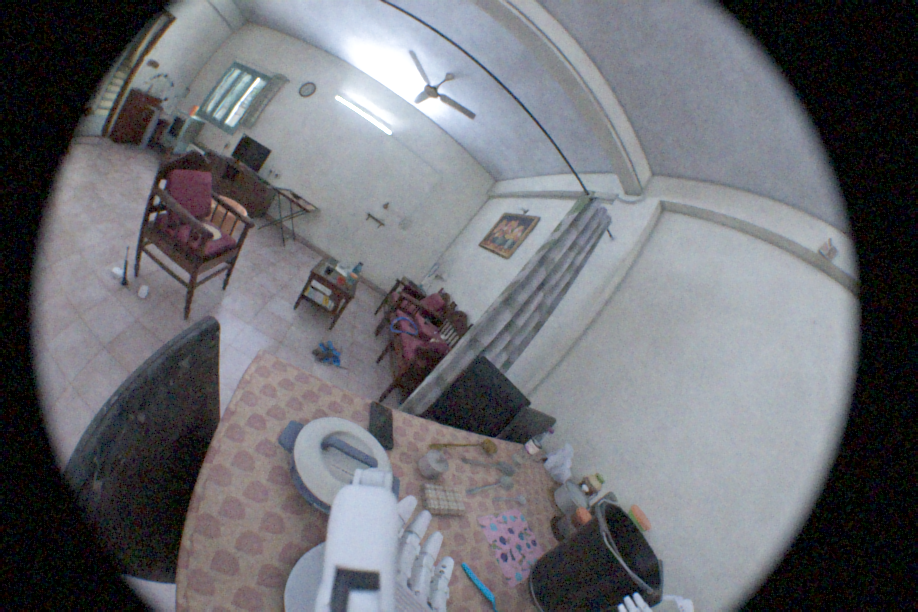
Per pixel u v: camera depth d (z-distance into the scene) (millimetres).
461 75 1669
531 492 709
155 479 78
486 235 3195
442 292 3405
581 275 1518
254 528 167
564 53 684
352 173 3143
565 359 1432
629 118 962
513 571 333
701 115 438
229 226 1450
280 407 398
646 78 553
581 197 1220
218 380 280
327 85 2262
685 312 870
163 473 99
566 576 247
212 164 876
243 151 2196
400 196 3539
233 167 2186
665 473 601
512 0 458
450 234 4070
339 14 978
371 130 2893
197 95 1216
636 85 661
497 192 3545
